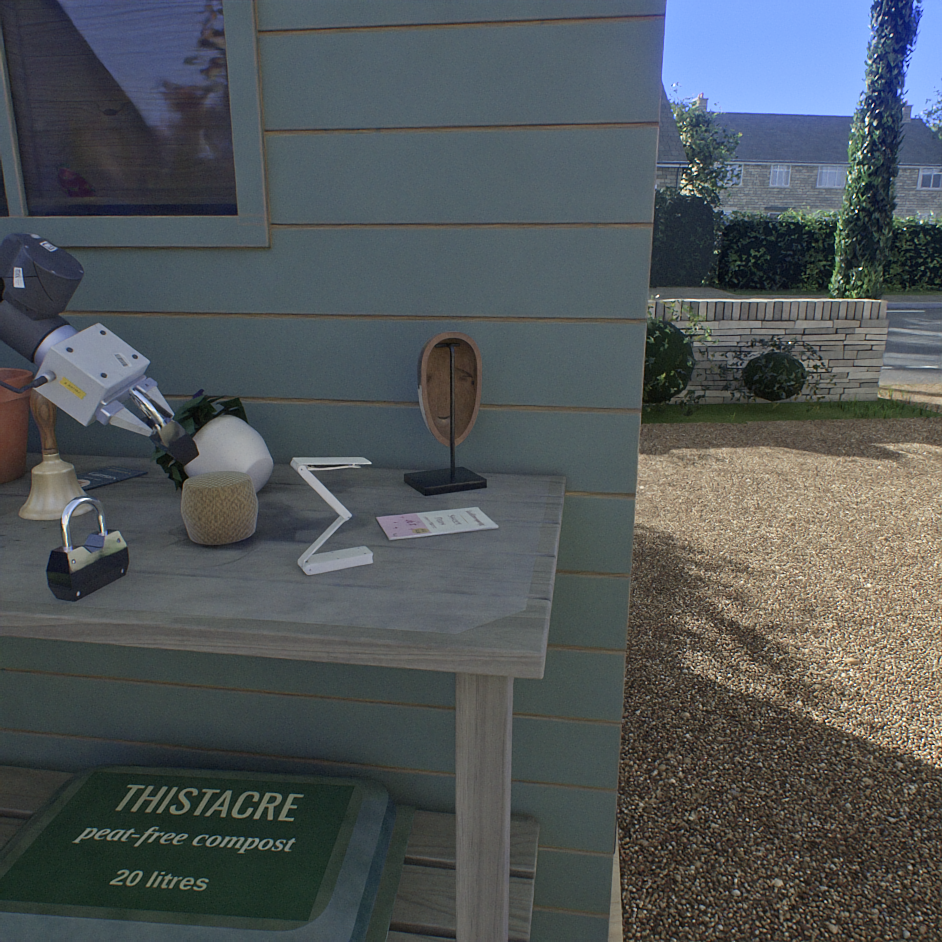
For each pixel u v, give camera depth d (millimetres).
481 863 680
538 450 1078
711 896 1462
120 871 960
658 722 2020
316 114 1005
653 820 1658
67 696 1313
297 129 1014
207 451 919
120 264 1098
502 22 948
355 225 1039
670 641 2450
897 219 17085
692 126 34340
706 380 6535
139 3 2177
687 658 2345
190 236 1063
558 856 1252
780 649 2409
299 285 1067
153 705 1292
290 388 1110
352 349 1081
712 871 1520
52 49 2246
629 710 2067
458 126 984
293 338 1090
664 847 1581
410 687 1209
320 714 1247
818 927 1393
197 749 1305
